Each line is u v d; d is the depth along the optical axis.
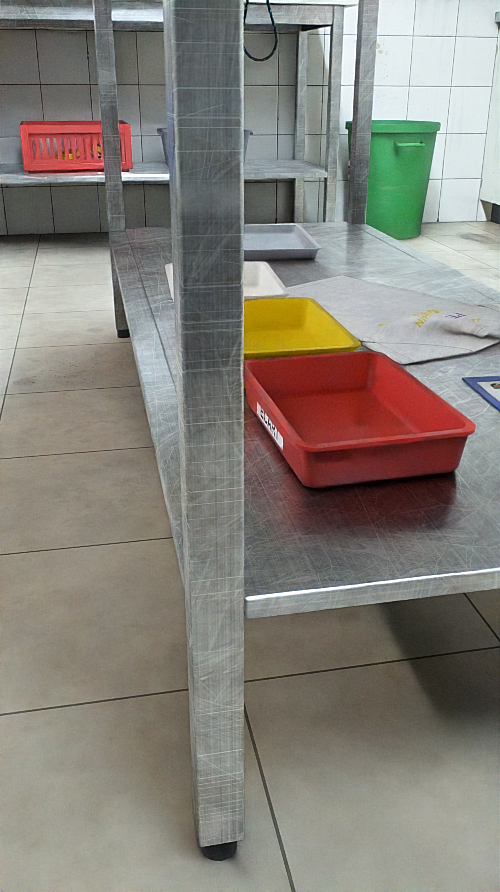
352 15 3.391
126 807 0.753
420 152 3.282
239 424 0.528
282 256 1.672
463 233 3.569
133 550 1.163
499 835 0.728
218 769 0.652
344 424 0.871
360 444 0.719
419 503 0.720
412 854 0.709
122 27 3.173
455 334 1.179
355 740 0.832
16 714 0.863
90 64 3.269
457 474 0.773
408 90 3.565
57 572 1.110
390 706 0.877
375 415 0.895
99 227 3.541
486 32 3.530
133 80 3.325
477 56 3.564
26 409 1.653
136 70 3.312
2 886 0.679
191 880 0.685
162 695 0.891
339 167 3.644
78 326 2.205
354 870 0.695
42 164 2.954
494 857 0.707
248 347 1.117
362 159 2.037
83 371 1.868
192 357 0.502
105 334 2.137
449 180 3.772
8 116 3.287
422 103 3.601
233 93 0.443
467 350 1.112
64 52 3.232
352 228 2.038
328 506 0.714
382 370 0.938
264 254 1.665
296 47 3.355
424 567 0.626
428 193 3.778
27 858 0.703
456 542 0.660
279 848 0.714
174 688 0.901
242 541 0.566
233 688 0.620
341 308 1.311
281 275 1.548
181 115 0.442
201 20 0.425
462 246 3.291
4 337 2.108
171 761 0.805
